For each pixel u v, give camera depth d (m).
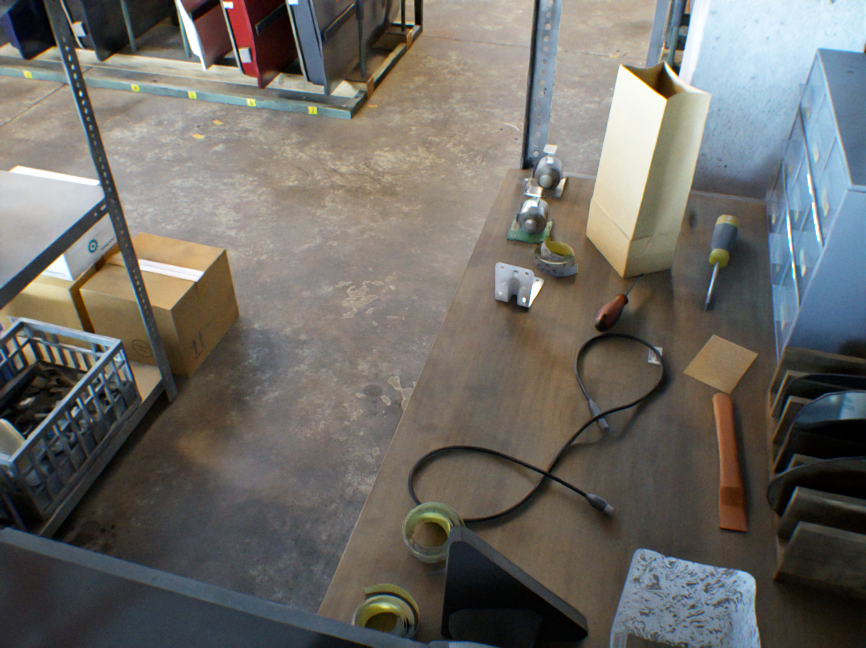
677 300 1.104
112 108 3.620
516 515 0.828
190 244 2.325
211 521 1.890
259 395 2.212
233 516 1.901
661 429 0.920
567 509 0.834
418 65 3.992
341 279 2.623
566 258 1.156
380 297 2.549
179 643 0.114
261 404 2.186
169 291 2.153
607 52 4.128
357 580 0.770
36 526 1.759
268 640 0.115
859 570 0.725
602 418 0.920
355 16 3.600
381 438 2.091
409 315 2.480
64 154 3.285
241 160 3.241
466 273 1.152
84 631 0.116
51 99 3.697
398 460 0.885
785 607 0.747
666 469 0.875
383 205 2.975
